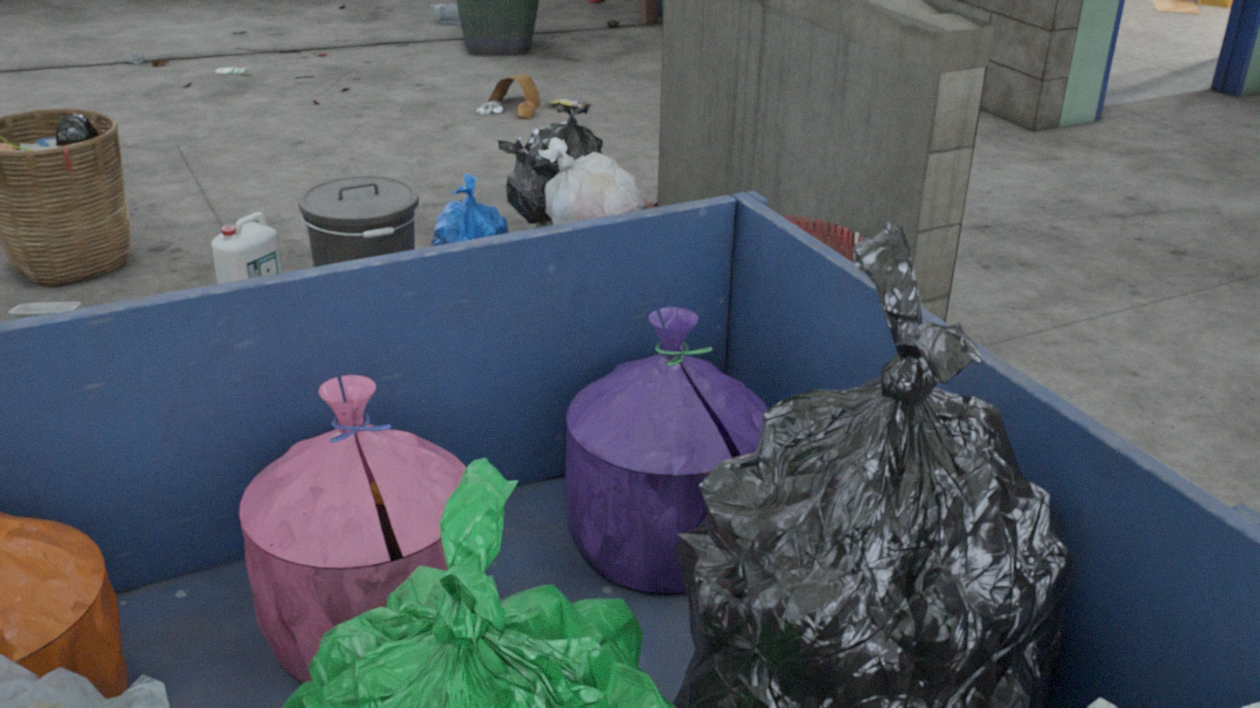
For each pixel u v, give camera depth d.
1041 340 3.727
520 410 1.763
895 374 1.142
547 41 6.561
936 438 1.144
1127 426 3.309
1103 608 1.284
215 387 1.534
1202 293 4.036
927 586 1.101
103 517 1.543
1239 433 3.290
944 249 3.286
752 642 1.178
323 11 7.018
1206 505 1.140
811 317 1.668
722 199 1.770
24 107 5.429
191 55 6.190
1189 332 3.793
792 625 1.099
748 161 3.887
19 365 1.412
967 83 3.066
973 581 1.138
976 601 1.114
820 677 1.106
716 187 4.100
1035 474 1.335
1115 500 1.238
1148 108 5.761
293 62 6.121
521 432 1.781
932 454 1.141
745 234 1.779
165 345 1.481
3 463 1.454
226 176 4.760
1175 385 3.506
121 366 1.467
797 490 1.180
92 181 3.801
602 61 6.252
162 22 6.733
